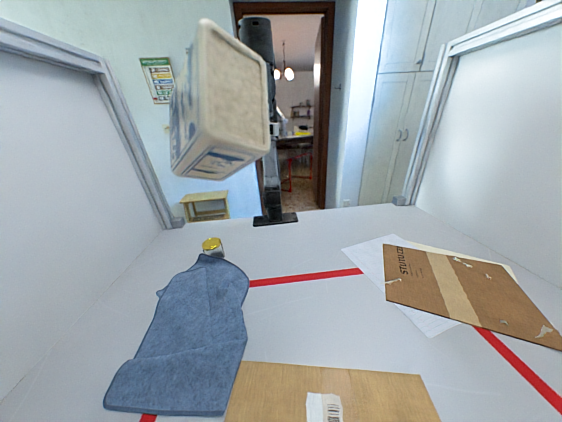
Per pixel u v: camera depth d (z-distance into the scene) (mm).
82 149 449
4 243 305
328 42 1738
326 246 578
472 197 558
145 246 629
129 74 1301
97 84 500
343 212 774
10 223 314
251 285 458
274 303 409
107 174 510
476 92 520
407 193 773
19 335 312
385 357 306
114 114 537
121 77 1303
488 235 526
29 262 333
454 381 274
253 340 343
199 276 478
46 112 382
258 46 318
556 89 378
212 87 148
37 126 365
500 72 464
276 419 248
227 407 264
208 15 1216
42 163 367
